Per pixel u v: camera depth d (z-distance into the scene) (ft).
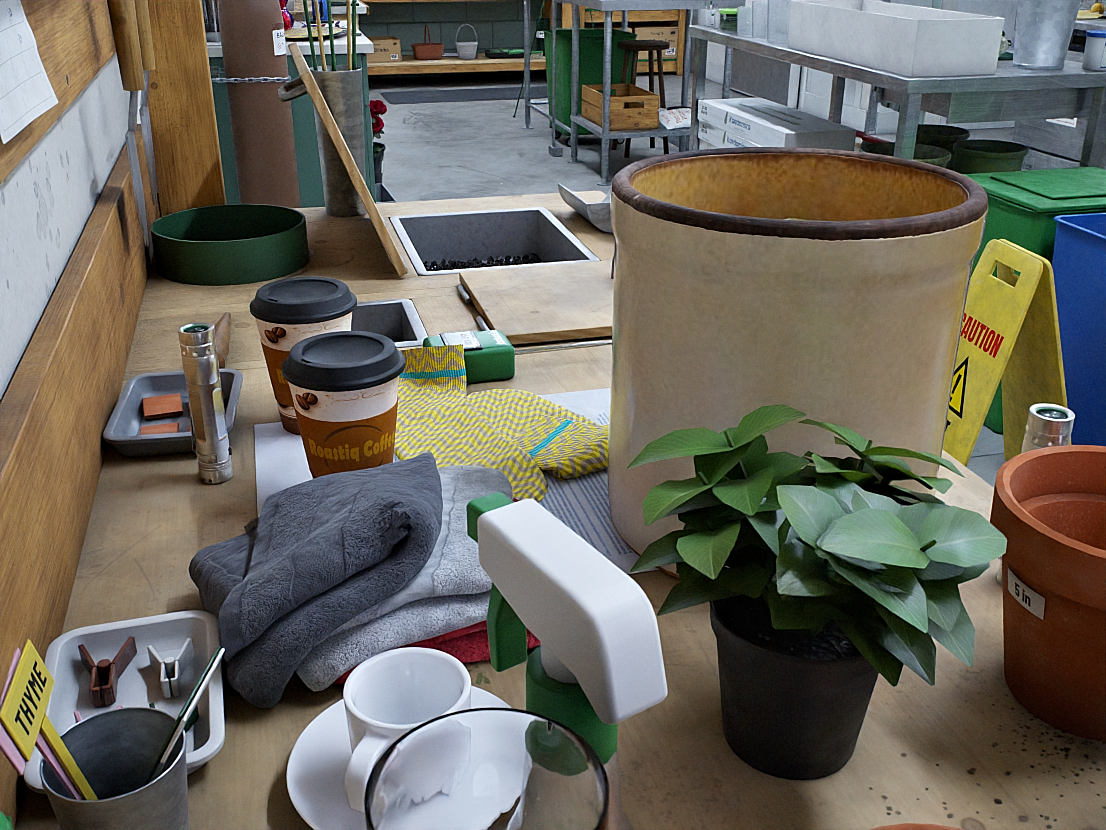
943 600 1.514
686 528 1.787
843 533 1.471
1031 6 9.924
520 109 25.821
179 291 4.082
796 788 1.765
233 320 3.792
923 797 1.748
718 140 13.867
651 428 2.228
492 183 18.675
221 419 2.656
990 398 7.812
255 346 3.564
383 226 4.115
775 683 1.685
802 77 25.415
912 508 1.617
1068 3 9.813
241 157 10.596
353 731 1.654
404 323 3.942
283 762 1.815
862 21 10.273
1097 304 8.215
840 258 1.918
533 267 4.207
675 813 1.715
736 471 1.788
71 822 1.506
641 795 1.750
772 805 1.731
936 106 10.332
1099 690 1.806
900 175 2.429
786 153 2.547
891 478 1.762
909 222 1.925
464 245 5.207
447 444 2.864
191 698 1.494
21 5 2.279
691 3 17.625
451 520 2.173
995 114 10.200
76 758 1.623
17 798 1.708
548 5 30.685
